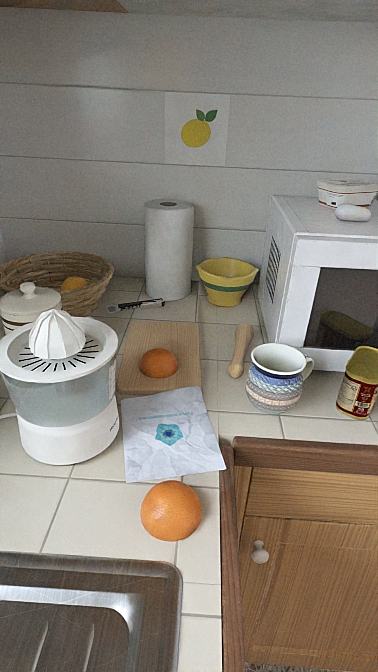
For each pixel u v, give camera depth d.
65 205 1.019
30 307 0.636
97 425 0.522
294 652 0.975
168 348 0.776
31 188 1.002
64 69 0.867
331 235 0.631
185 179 0.972
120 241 1.061
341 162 0.935
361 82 0.853
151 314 0.926
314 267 0.628
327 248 0.610
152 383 0.678
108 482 0.517
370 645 0.933
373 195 0.785
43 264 1.002
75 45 0.844
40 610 0.391
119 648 0.367
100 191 0.997
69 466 0.537
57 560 0.425
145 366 0.692
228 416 0.635
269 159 0.939
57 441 0.504
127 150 0.944
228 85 0.867
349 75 0.847
